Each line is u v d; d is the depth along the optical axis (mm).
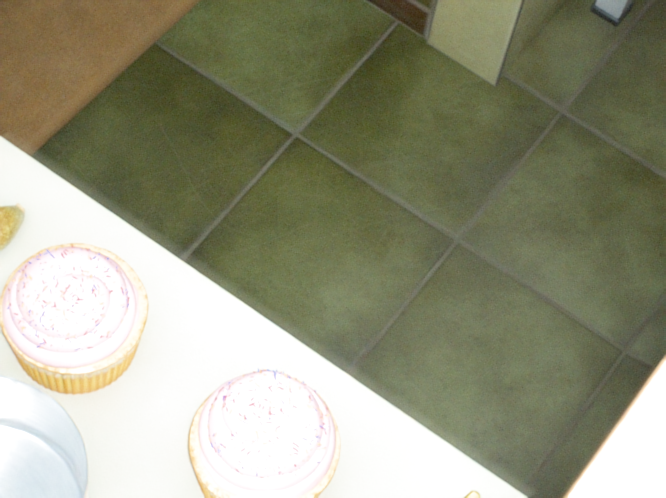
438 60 2002
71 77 1931
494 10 1894
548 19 2029
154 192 1890
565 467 1790
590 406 1824
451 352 1837
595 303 1880
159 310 824
